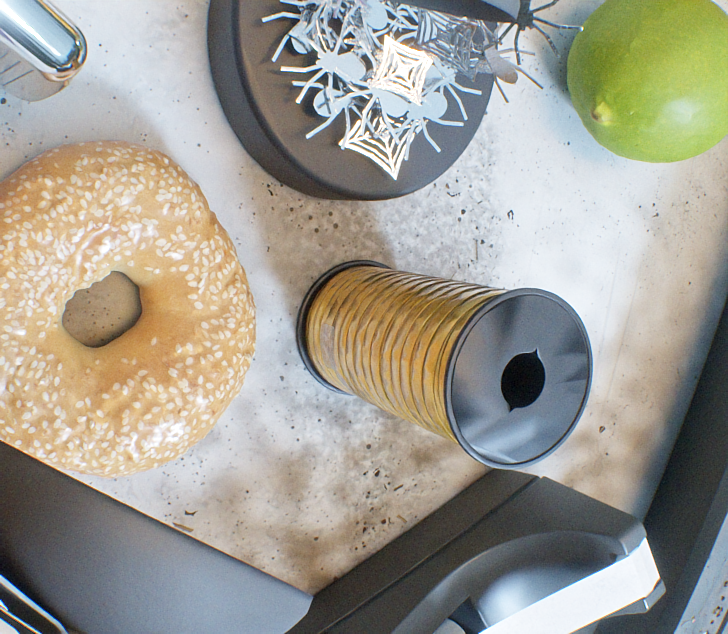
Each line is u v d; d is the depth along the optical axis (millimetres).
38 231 200
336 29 230
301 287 262
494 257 292
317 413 270
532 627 254
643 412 334
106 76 228
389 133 229
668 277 331
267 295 258
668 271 331
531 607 251
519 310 194
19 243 198
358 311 234
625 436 331
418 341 204
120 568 65
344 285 252
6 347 199
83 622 69
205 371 224
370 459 280
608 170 311
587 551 257
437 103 235
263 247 256
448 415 189
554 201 301
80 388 211
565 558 261
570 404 205
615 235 316
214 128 244
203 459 255
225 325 228
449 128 249
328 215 264
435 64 232
